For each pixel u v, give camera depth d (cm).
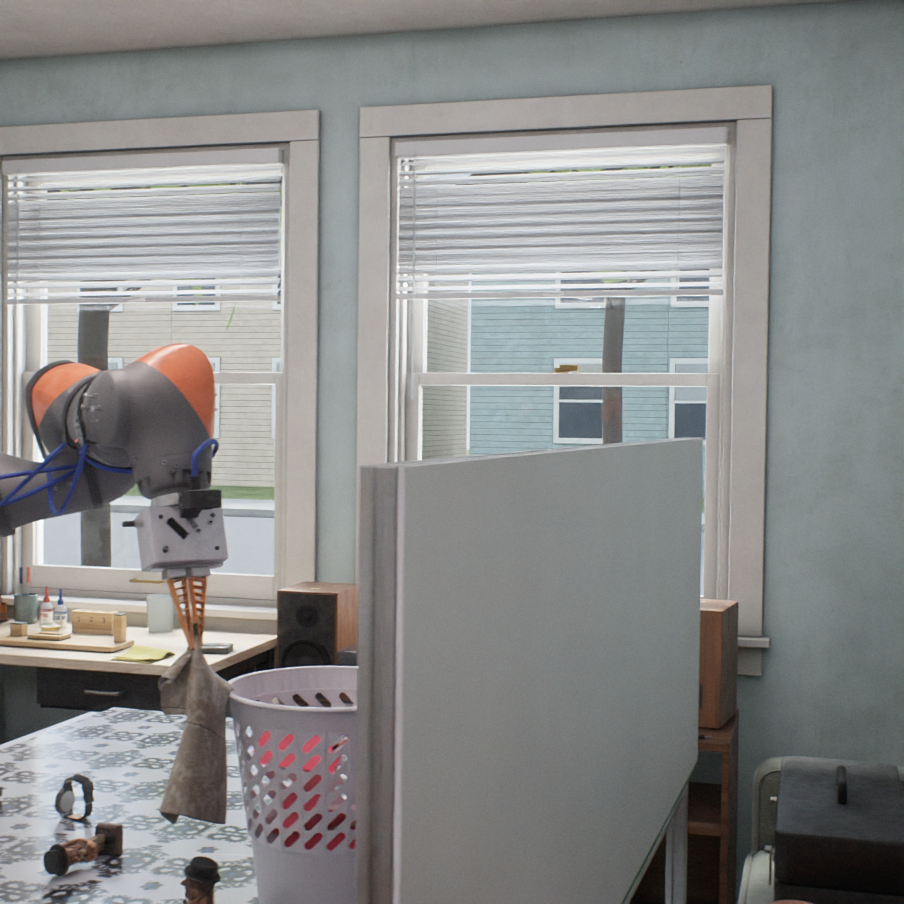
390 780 97.2
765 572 352.3
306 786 182.9
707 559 362.5
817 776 277.7
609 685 172.9
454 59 371.8
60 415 199.4
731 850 327.4
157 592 407.8
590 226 360.6
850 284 344.7
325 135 382.7
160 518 170.6
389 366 379.3
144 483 172.7
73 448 199.1
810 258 347.3
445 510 105.4
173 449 172.0
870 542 345.0
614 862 178.9
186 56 393.9
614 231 359.1
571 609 150.2
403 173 374.4
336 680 195.5
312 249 382.8
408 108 373.7
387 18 362.6
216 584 402.3
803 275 347.8
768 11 348.6
